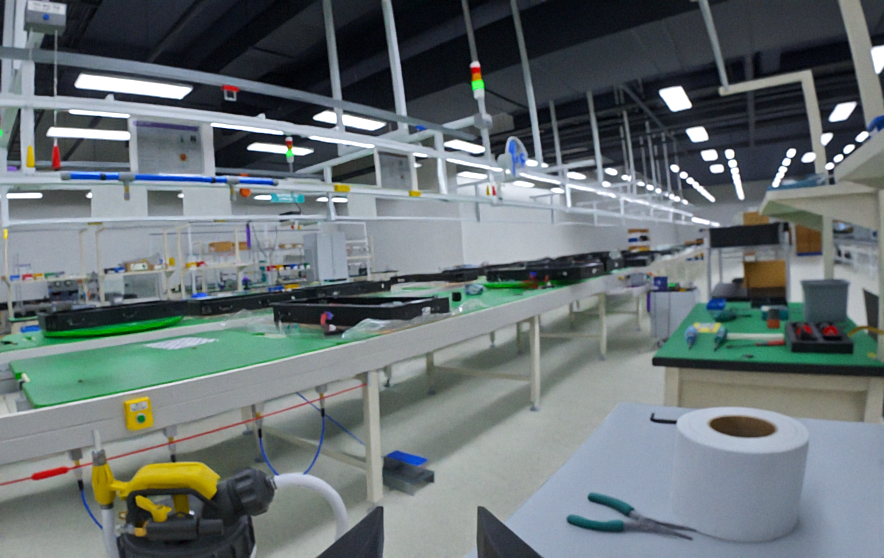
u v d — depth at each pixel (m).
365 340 1.843
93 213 2.763
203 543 0.786
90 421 1.193
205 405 1.408
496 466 2.216
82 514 2.041
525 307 2.746
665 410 0.737
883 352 0.615
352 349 1.796
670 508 0.445
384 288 4.484
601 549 0.409
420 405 3.385
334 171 15.161
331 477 2.341
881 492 0.316
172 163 1.826
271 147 7.761
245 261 13.060
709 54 4.252
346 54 8.730
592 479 0.559
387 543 1.684
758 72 8.164
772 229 1.886
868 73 0.590
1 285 9.232
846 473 0.378
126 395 1.259
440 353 5.141
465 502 1.913
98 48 7.502
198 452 2.826
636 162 13.279
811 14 2.955
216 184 1.935
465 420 2.948
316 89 9.793
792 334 0.890
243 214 13.060
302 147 7.974
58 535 1.839
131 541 0.795
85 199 10.408
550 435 2.484
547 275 3.403
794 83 5.920
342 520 0.874
